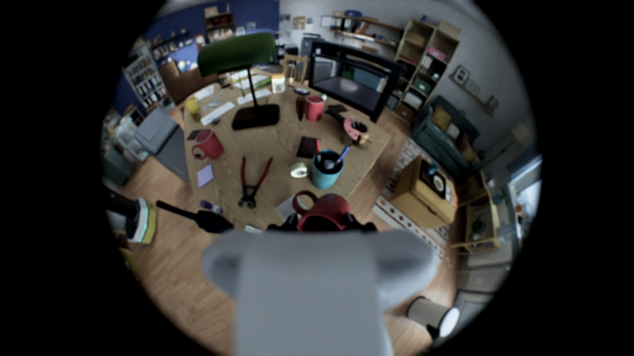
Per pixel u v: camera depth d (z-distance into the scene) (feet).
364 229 0.447
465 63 2.445
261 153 1.341
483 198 2.450
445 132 4.888
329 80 3.554
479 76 2.161
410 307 1.452
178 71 4.270
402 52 4.800
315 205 0.685
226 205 0.943
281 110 1.860
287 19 7.356
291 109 1.899
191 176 1.007
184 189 2.803
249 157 1.289
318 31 7.121
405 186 3.032
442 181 2.692
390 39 4.302
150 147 1.192
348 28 5.148
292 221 0.517
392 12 3.247
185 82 5.333
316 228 0.760
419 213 2.797
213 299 1.204
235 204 0.970
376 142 1.694
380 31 4.687
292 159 1.349
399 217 3.375
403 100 6.097
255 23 6.686
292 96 2.171
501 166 2.115
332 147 1.520
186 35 2.996
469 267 1.512
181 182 2.900
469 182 3.427
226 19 4.275
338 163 1.050
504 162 1.940
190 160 1.118
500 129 2.231
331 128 1.727
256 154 1.325
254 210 0.978
